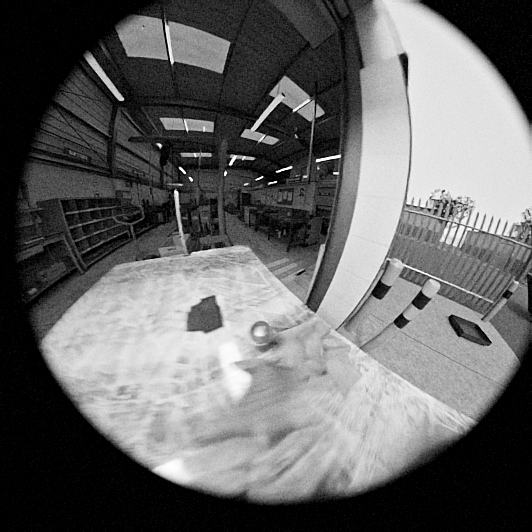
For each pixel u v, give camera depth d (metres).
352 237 0.484
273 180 14.485
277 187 3.731
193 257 0.676
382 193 0.336
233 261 0.740
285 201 3.447
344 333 0.749
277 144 6.239
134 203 1.962
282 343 0.250
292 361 0.193
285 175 12.531
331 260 0.606
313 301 0.757
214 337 0.236
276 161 8.967
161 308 0.245
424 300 0.238
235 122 3.389
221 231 2.767
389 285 0.509
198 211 3.816
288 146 6.345
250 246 2.702
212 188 9.621
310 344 0.231
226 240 2.503
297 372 0.158
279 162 9.360
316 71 1.102
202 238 2.064
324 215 4.841
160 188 3.922
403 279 1.512
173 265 0.522
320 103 2.352
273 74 1.278
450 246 0.743
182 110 1.677
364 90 0.208
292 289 1.408
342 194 0.539
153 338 0.136
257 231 4.125
